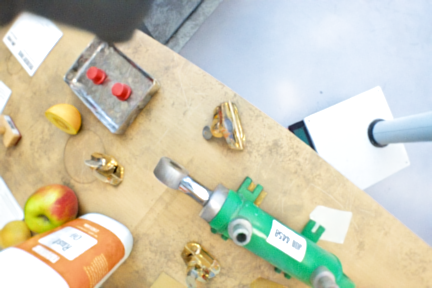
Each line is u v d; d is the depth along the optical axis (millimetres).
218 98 241
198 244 230
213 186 236
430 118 480
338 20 1093
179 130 243
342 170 764
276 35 1124
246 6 1151
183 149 241
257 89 1116
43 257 132
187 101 244
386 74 1047
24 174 263
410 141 575
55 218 197
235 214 172
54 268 128
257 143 234
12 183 265
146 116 248
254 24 1140
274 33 1125
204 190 192
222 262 229
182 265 234
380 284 208
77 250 158
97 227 207
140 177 245
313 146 801
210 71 1147
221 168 236
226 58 1143
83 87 257
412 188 994
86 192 251
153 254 238
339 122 776
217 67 1144
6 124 254
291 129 991
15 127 267
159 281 233
